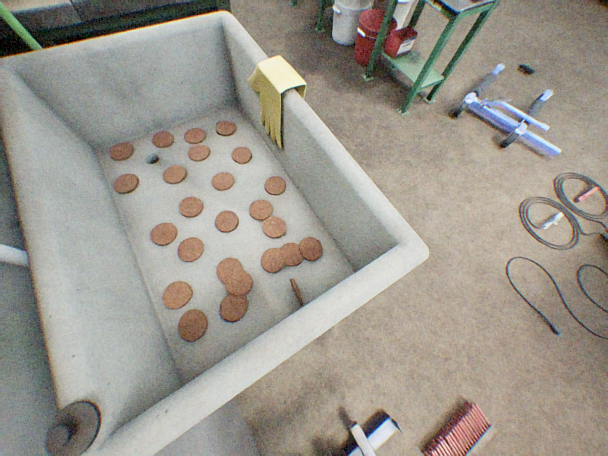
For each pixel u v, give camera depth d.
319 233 0.659
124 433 0.272
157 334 0.496
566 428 1.029
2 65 0.483
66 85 0.555
